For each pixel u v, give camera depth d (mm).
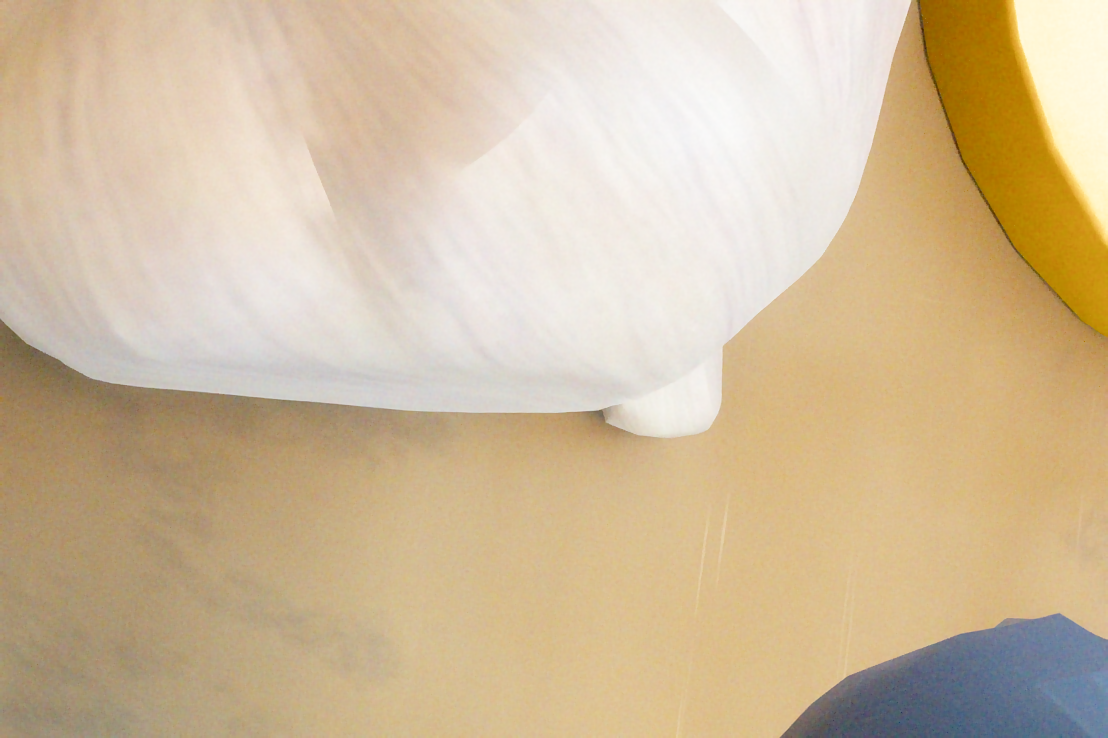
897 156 198
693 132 134
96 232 129
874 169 197
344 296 130
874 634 197
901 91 198
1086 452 205
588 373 139
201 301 129
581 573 187
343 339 132
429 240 127
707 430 191
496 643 184
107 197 128
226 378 142
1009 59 190
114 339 133
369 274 129
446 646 183
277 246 128
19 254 132
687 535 190
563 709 186
